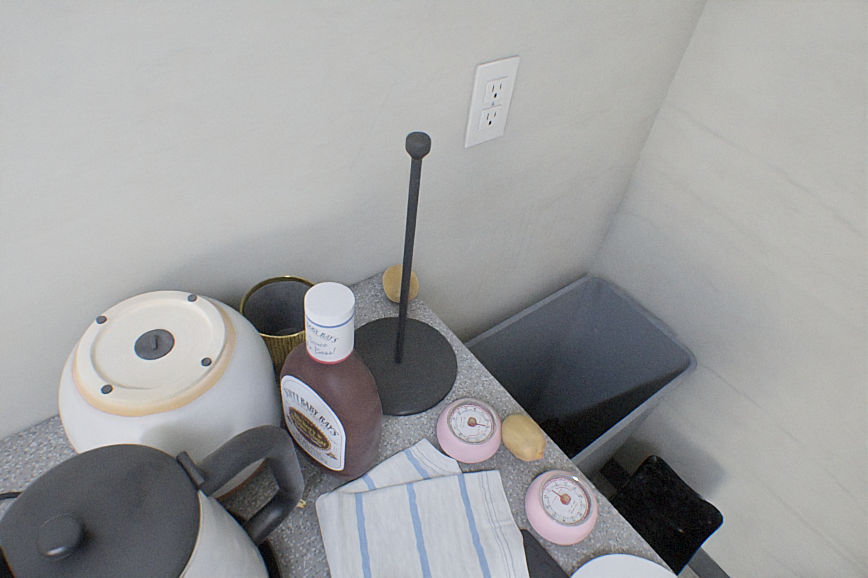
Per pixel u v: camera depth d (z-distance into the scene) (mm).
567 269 1224
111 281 536
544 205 970
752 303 1003
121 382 461
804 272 905
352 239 716
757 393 1069
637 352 1183
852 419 936
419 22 559
